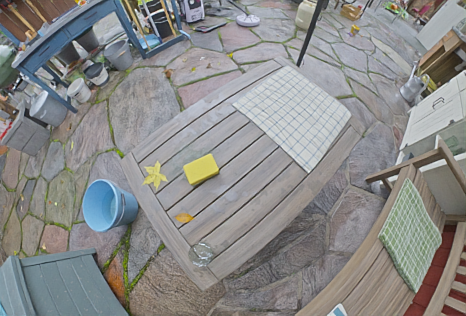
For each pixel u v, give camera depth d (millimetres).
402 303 320
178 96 1181
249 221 457
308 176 496
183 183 498
